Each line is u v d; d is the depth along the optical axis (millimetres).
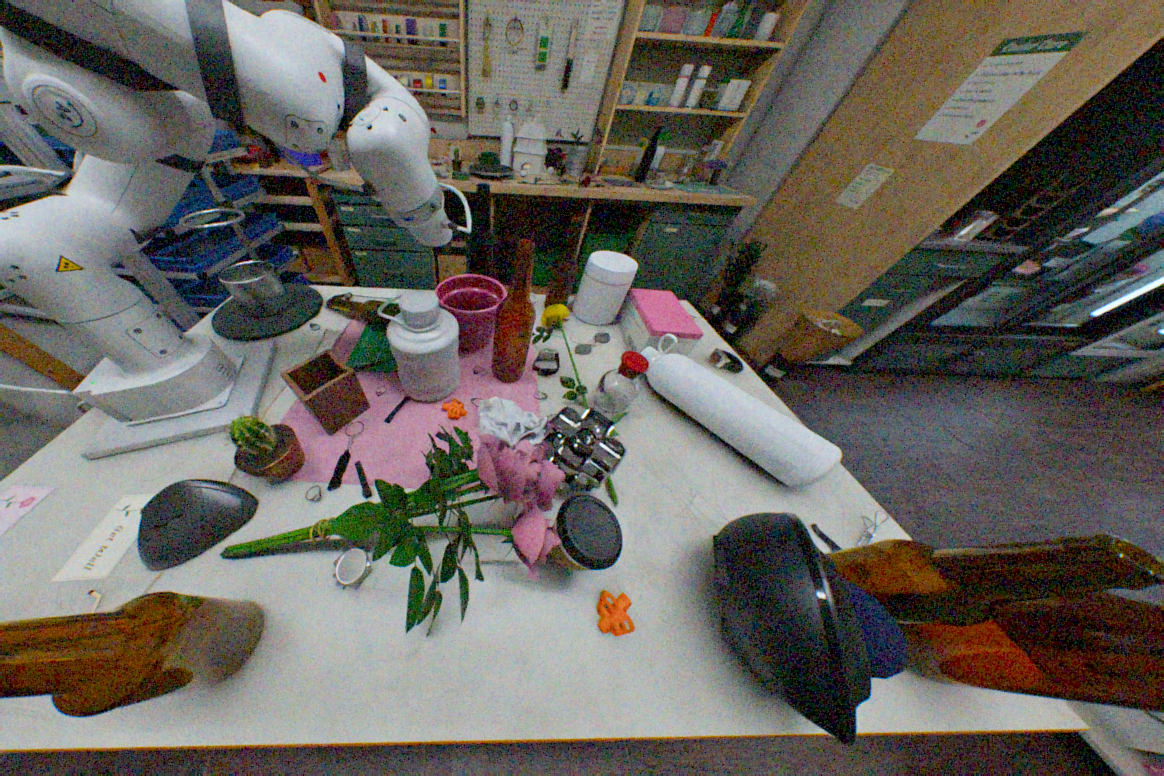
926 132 1203
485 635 286
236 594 299
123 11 192
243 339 578
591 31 1594
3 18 186
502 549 341
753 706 261
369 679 261
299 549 331
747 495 403
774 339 1796
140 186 349
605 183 1735
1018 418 1664
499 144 1977
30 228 281
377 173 291
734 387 445
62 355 1653
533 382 539
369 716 246
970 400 1752
